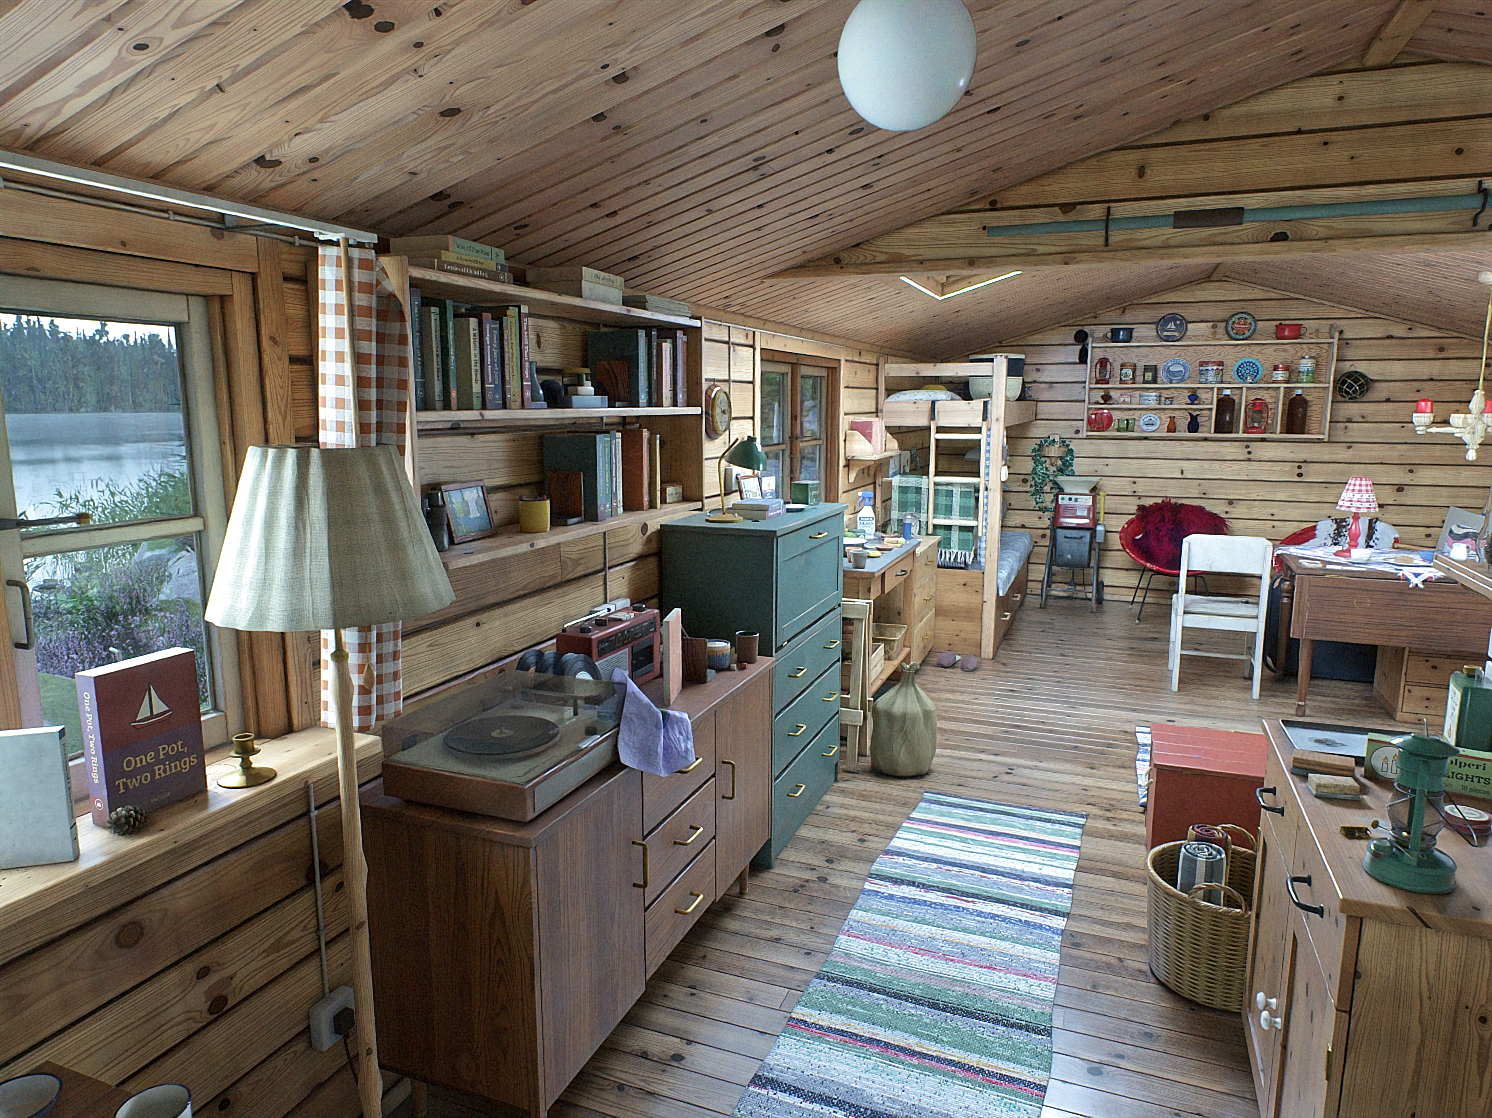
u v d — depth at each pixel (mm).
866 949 2635
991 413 5412
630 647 2505
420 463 2007
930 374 5509
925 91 1156
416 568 1437
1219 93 2427
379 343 1553
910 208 2726
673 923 2317
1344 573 4393
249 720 1689
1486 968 1330
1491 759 1691
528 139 1613
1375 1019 1393
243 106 1280
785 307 3689
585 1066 2177
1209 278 6697
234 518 1392
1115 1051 2230
